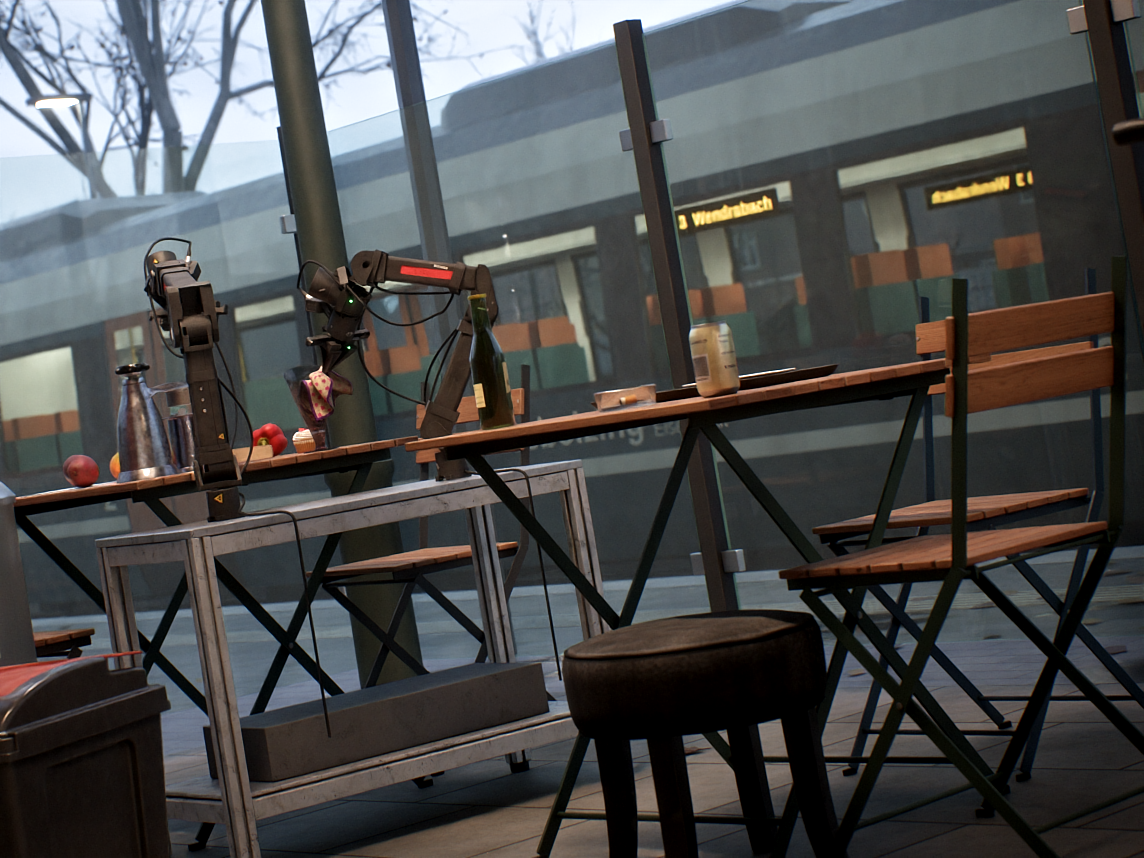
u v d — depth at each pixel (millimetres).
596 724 3703
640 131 5773
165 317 5096
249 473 4990
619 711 3659
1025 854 3612
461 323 4962
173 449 4953
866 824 3665
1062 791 4039
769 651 3634
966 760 3477
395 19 7621
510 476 4833
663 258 5755
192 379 4679
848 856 3719
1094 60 4805
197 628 4433
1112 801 3542
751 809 3924
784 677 3643
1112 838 3627
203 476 4666
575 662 3737
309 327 6730
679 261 5771
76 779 3455
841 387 3955
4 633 3929
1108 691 4997
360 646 6329
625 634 3781
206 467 4693
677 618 3866
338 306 4988
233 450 5186
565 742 5490
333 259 6373
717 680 3609
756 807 3919
